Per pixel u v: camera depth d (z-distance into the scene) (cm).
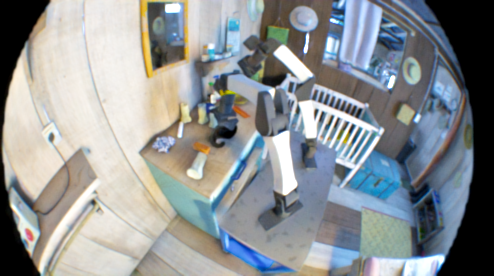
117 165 57.4
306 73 54.0
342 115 109.7
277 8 120.8
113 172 55.6
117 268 58.2
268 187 66.0
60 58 16.9
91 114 38.3
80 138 35.8
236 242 93.4
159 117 76.0
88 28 21.4
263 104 38.3
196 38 74.9
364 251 90.2
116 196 59.2
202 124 87.8
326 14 100.9
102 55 33.1
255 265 81.7
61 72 19.8
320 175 71.5
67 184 24.3
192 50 77.2
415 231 79.9
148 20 40.8
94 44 27.5
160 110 74.9
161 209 100.8
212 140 73.2
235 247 90.5
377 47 289.3
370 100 131.7
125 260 66.8
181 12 52.6
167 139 73.7
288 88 181.2
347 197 142.8
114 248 57.8
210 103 100.7
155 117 73.3
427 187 93.9
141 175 75.0
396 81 96.9
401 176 160.7
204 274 87.8
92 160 43.2
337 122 173.2
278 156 43.8
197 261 95.7
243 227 52.0
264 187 66.0
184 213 105.4
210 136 75.5
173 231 112.8
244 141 78.6
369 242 96.1
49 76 15.4
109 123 48.2
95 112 39.9
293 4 110.0
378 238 96.1
